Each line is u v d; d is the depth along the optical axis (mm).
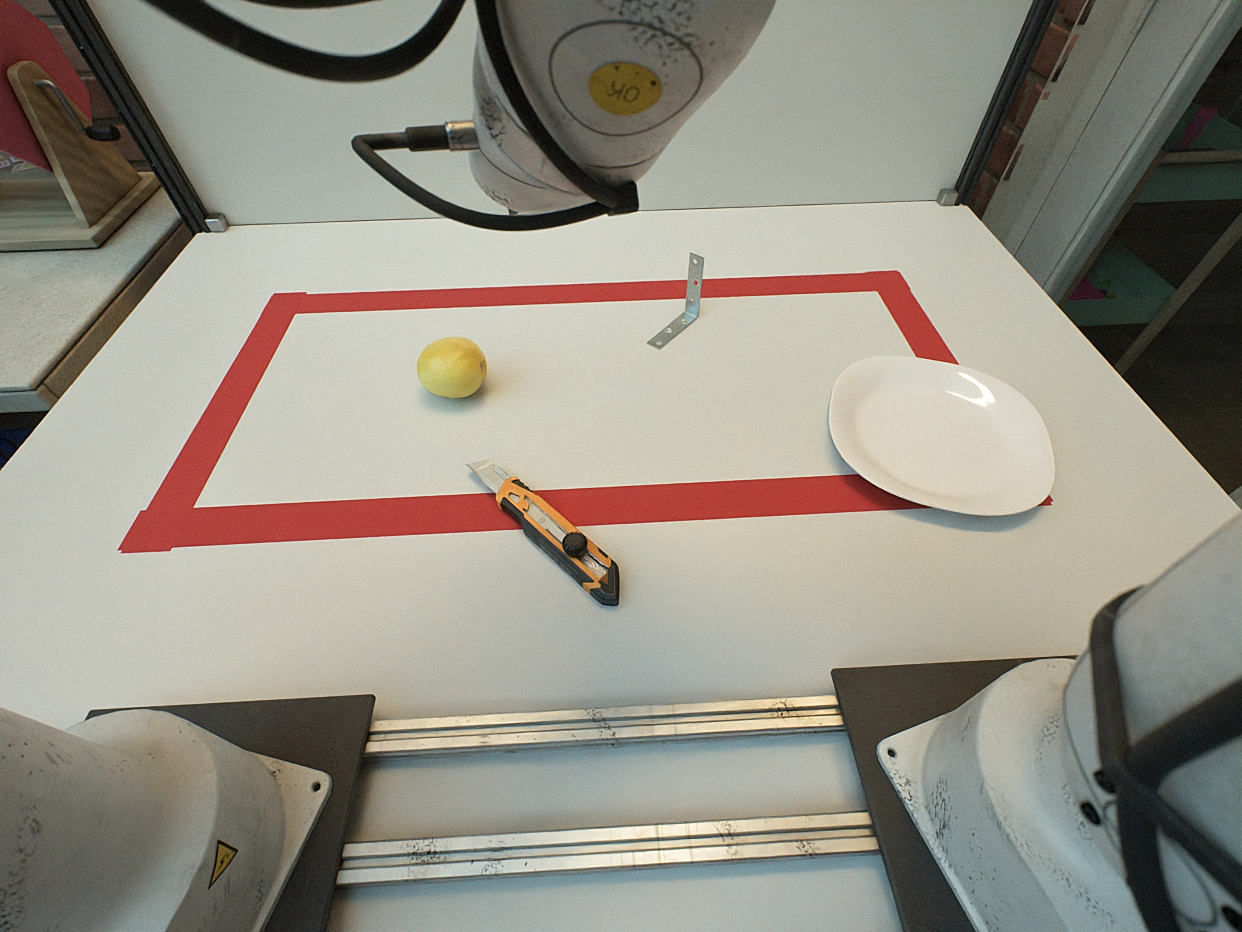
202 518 492
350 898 324
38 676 407
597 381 598
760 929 313
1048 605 433
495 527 483
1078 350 621
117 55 658
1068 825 249
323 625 429
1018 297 684
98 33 637
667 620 428
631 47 148
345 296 700
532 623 428
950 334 641
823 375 600
